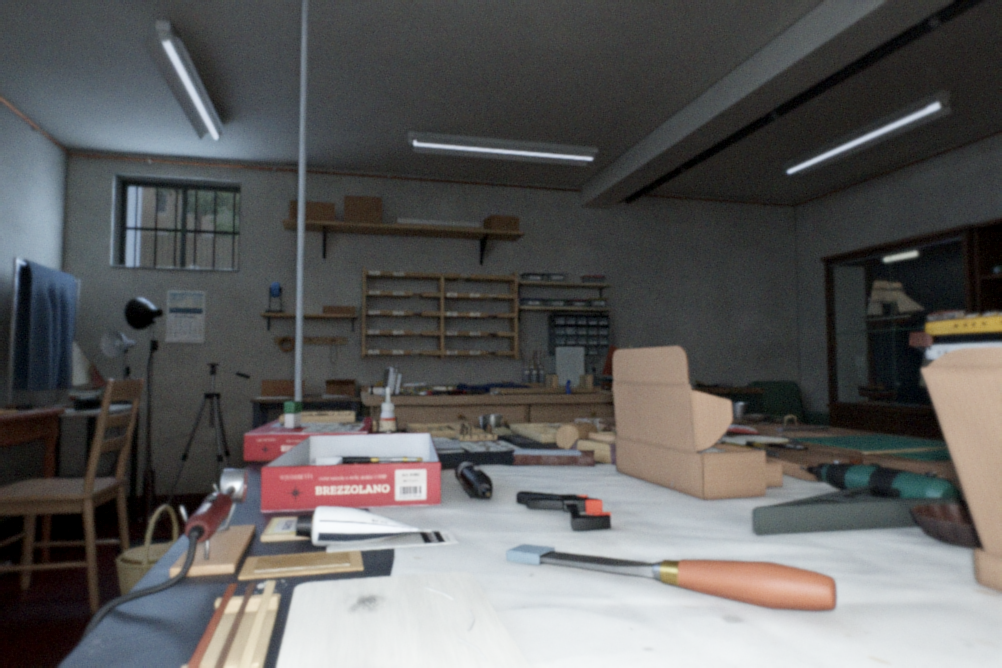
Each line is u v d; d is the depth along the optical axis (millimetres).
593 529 701
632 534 685
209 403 4366
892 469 828
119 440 2710
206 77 3211
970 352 490
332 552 620
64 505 2483
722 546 643
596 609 475
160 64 2914
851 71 2920
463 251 4858
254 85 3301
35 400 3849
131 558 2356
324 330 4577
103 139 4073
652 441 988
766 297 5474
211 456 4349
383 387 2963
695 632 433
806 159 4261
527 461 1193
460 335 4652
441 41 2860
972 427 493
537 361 4947
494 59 3027
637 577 549
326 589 492
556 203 5063
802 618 459
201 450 4336
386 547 639
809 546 638
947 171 4193
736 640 421
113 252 4321
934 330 1057
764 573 470
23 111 3631
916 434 3937
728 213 5434
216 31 2774
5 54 2975
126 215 4474
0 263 3431
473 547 642
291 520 733
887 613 468
